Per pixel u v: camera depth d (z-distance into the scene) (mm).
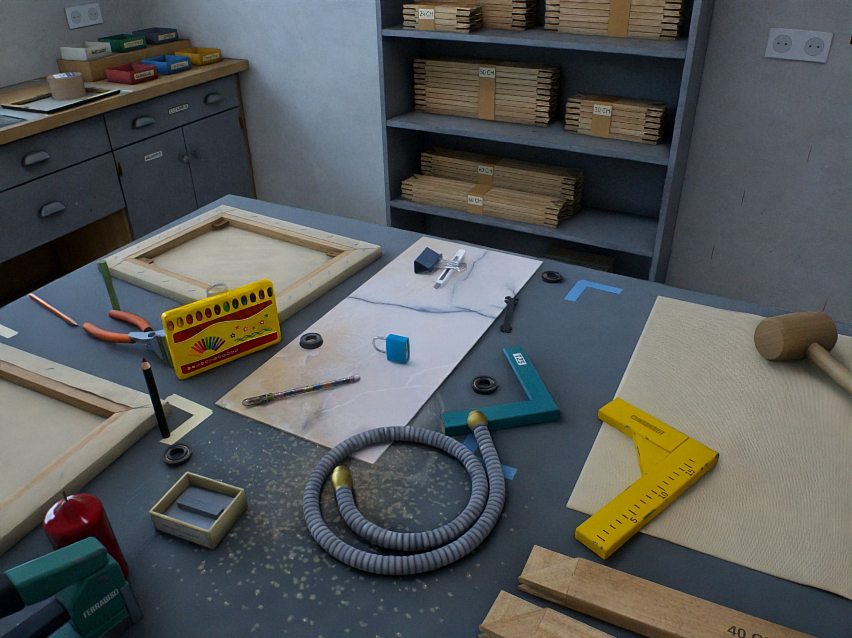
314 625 585
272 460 764
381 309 1038
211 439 795
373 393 860
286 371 904
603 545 635
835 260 2114
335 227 1314
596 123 2114
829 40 1835
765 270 2237
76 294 1104
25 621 517
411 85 2427
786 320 870
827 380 867
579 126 2148
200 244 1254
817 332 869
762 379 873
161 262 1191
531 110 2232
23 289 2807
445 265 1123
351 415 824
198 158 2770
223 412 838
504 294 1071
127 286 1124
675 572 625
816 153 1996
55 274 2918
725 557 636
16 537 662
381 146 2731
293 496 716
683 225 2299
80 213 2341
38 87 2486
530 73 2173
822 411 813
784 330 860
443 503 705
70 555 522
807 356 870
